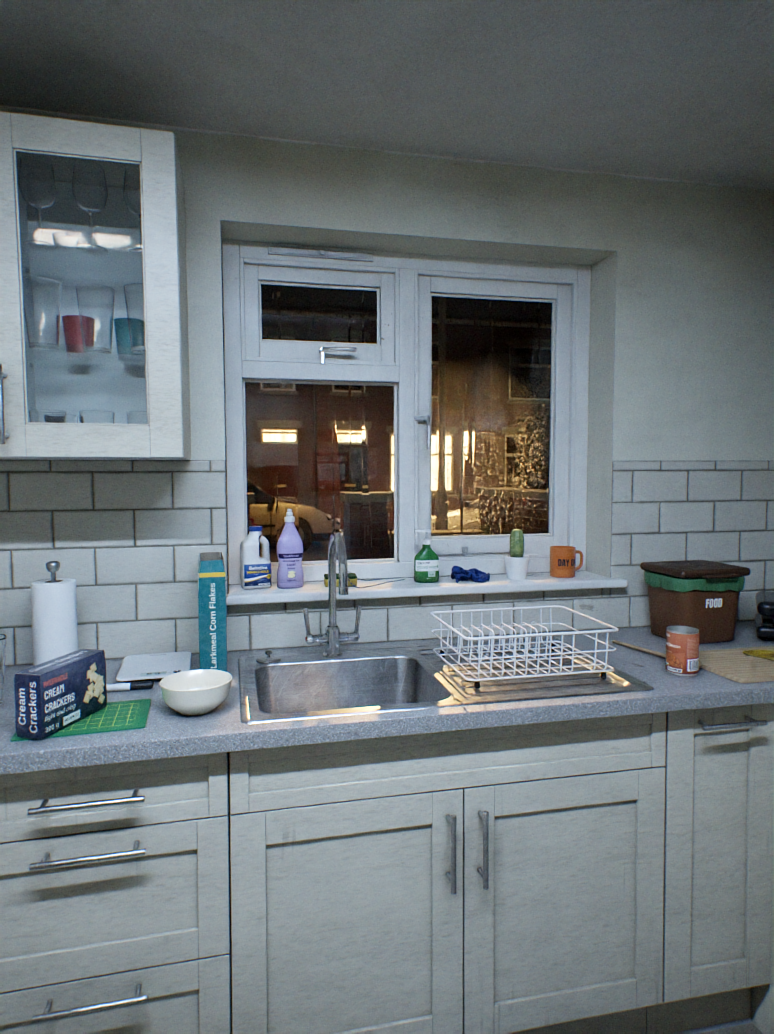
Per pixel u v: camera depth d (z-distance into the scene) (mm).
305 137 1878
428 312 2184
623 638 2078
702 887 1660
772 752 1673
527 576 2217
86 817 1321
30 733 1303
